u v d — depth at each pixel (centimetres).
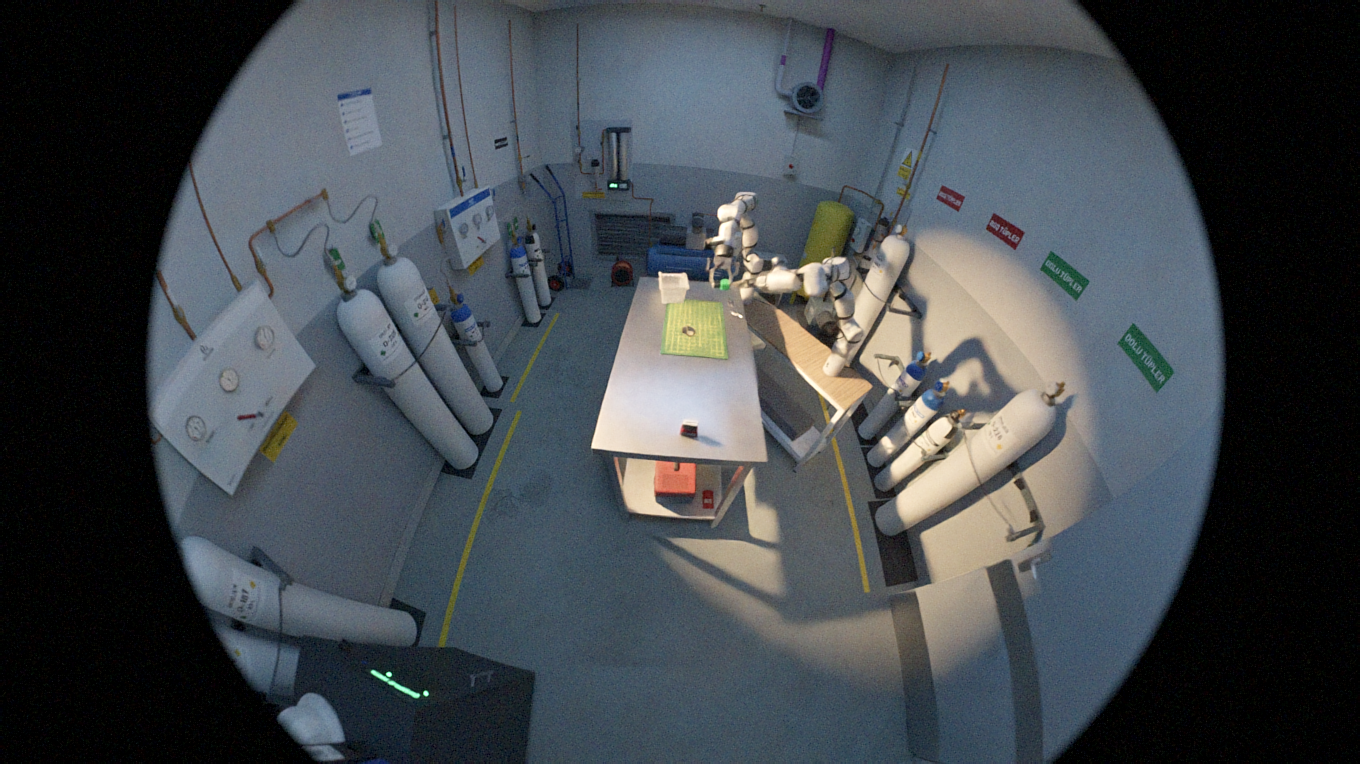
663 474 150.2
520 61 166.4
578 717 90.1
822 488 189.3
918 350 182.3
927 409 152.8
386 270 101.7
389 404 125.9
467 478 168.8
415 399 123.8
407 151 105.2
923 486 136.4
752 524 170.8
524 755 67.1
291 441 66.4
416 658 61.9
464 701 48.7
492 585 128.8
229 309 34.8
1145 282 37.6
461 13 89.7
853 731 85.0
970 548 113.2
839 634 124.8
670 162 260.3
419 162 116.2
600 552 152.0
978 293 130.0
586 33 170.6
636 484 163.2
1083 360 68.8
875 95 193.5
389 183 101.4
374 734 21.5
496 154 183.7
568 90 207.6
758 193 278.2
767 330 181.7
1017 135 83.7
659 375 126.2
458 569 130.1
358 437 104.0
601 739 83.6
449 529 144.6
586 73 197.5
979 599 79.9
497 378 215.4
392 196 106.0
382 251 98.7
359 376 101.3
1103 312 58.5
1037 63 52.4
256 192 37.2
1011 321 108.3
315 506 74.1
